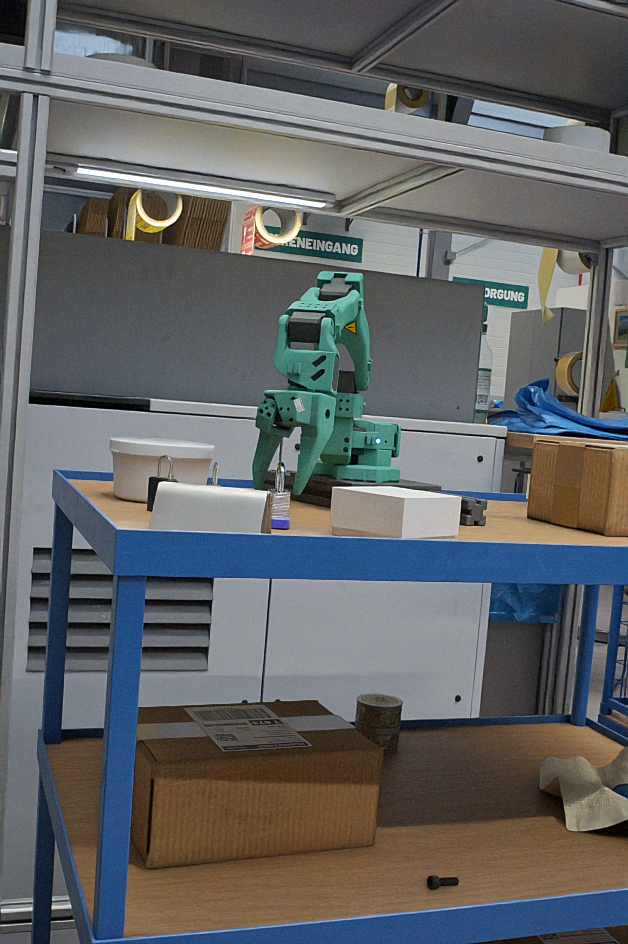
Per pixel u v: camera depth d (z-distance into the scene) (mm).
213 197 2177
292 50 2185
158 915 937
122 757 857
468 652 1933
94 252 1702
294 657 1819
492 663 2600
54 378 1698
